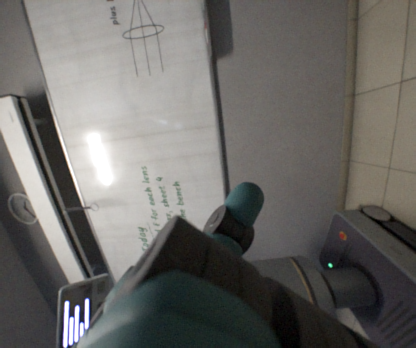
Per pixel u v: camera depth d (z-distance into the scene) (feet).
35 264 4.430
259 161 3.440
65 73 3.008
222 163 3.402
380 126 2.581
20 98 2.833
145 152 3.397
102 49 2.888
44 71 3.002
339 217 2.741
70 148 3.411
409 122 2.138
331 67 2.920
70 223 3.631
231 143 3.357
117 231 3.941
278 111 3.166
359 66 2.808
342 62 2.889
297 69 2.952
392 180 2.477
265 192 3.620
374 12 2.368
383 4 2.217
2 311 3.783
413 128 2.098
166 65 2.949
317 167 3.441
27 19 2.744
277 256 4.080
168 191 3.615
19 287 4.234
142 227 3.885
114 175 3.550
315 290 1.937
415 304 1.581
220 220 0.348
